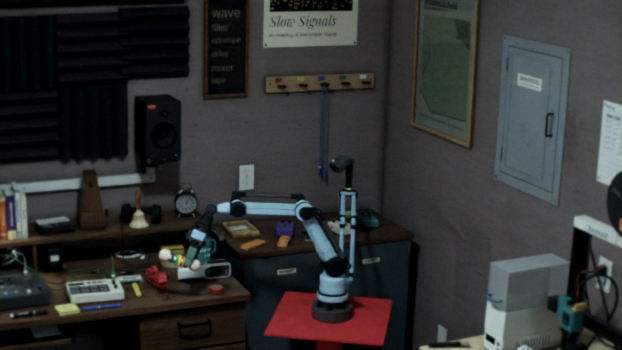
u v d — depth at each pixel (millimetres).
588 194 3398
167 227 4131
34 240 3909
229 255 4238
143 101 4020
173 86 4253
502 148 3852
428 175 4396
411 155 4521
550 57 3526
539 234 3678
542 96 3590
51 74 3985
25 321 3482
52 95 4006
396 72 4586
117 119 4158
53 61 3988
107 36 4043
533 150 3667
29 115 3995
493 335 3174
